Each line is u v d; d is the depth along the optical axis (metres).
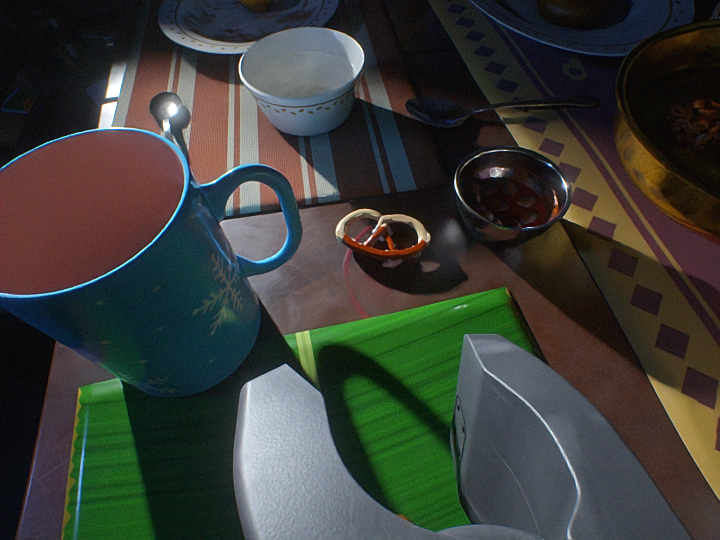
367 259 0.296
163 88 0.408
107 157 0.206
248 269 0.253
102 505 0.218
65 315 0.154
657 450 0.225
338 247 0.302
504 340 0.143
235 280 0.223
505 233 0.266
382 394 0.244
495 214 0.296
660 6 0.416
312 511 0.084
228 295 0.215
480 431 0.135
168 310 0.179
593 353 0.255
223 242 0.209
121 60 0.438
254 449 0.101
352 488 0.088
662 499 0.084
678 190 0.248
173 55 0.438
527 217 0.291
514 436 0.117
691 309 0.267
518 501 0.120
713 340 0.256
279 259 0.263
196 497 0.218
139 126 0.378
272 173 0.208
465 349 0.150
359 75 0.326
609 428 0.100
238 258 0.244
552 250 0.296
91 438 0.235
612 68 0.405
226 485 0.221
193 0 0.470
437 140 0.359
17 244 0.193
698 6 0.459
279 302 0.280
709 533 0.206
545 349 0.257
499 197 0.304
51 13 0.792
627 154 0.277
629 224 0.304
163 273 0.165
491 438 0.129
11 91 0.900
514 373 0.122
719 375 0.244
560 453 0.095
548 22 0.440
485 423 0.131
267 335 0.268
